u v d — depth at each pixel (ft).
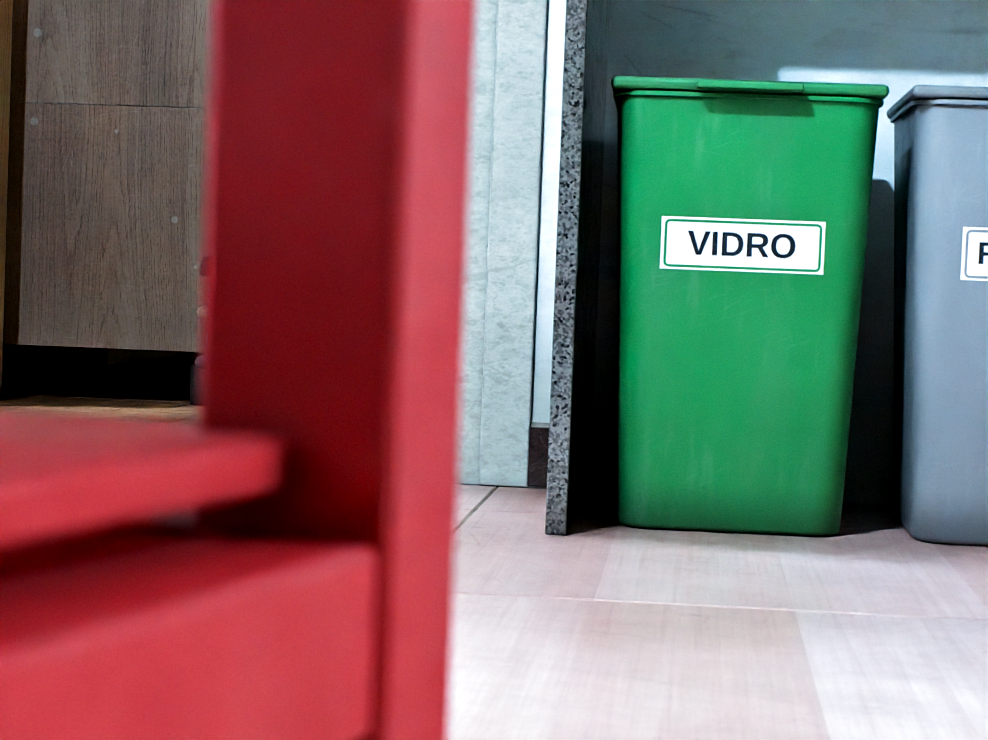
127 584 0.927
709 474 7.249
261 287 1.107
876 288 8.396
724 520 7.257
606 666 4.719
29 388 13.522
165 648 0.868
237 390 1.112
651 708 4.280
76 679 0.800
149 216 12.408
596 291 8.355
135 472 0.942
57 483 0.878
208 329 1.116
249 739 0.951
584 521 7.454
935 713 4.339
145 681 0.853
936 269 7.112
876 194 8.382
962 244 7.089
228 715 0.929
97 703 0.816
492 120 8.505
